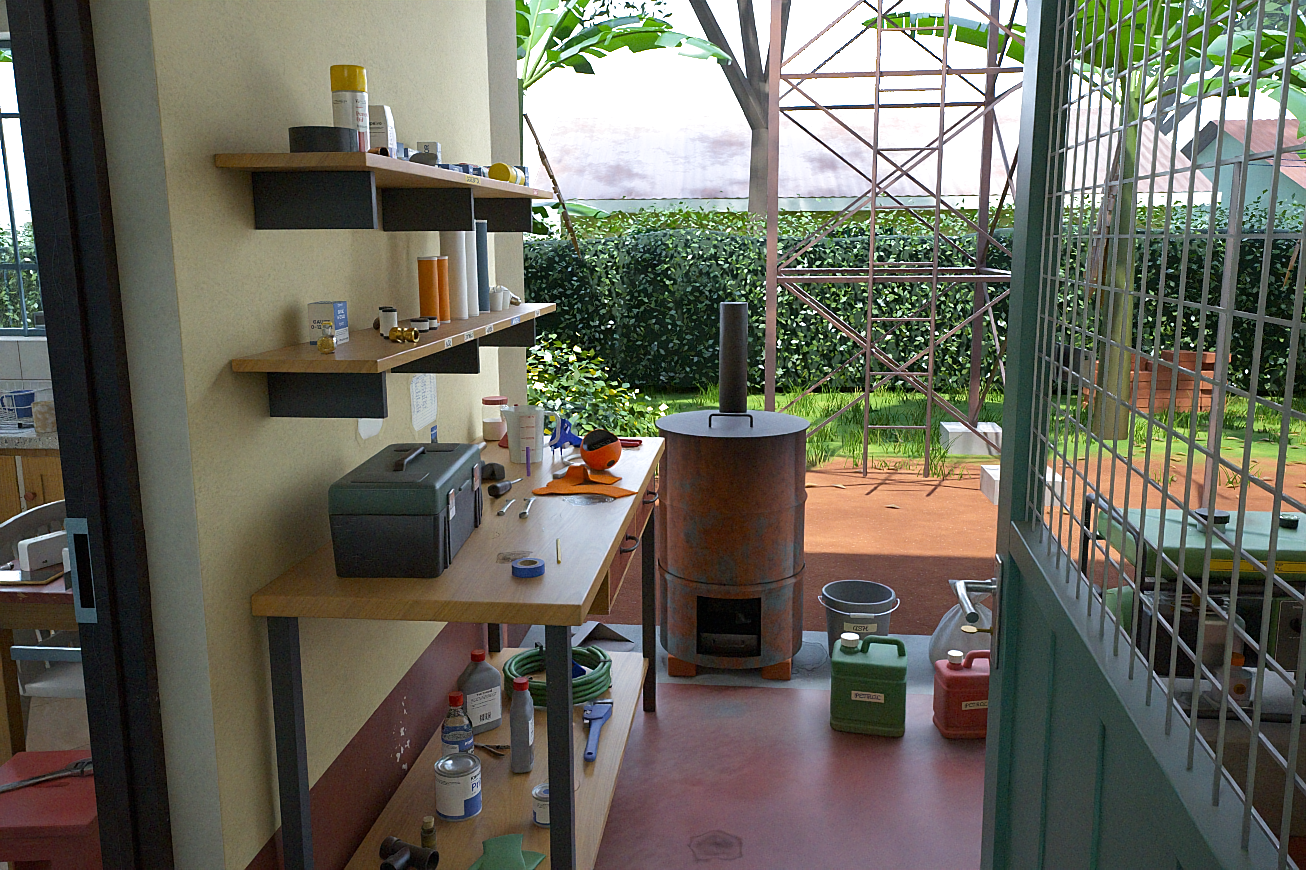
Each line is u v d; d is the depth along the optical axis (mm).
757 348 10305
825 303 10348
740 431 3391
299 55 2000
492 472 2665
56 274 1576
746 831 2661
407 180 2090
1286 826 585
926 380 10320
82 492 1636
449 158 2945
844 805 2780
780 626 3513
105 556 1640
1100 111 1038
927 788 2863
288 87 1955
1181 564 763
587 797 2482
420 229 2424
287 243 1955
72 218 1554
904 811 2750
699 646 3576
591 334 10618
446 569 1953
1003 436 1449
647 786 2880
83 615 1673
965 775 2931
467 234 2620
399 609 1797
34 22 1498
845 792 2844
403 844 2223
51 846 1937
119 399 1601
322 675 2136
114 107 1550
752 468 3367
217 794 1741
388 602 1797
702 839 2627
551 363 5969
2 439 3323
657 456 3008
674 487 3480
